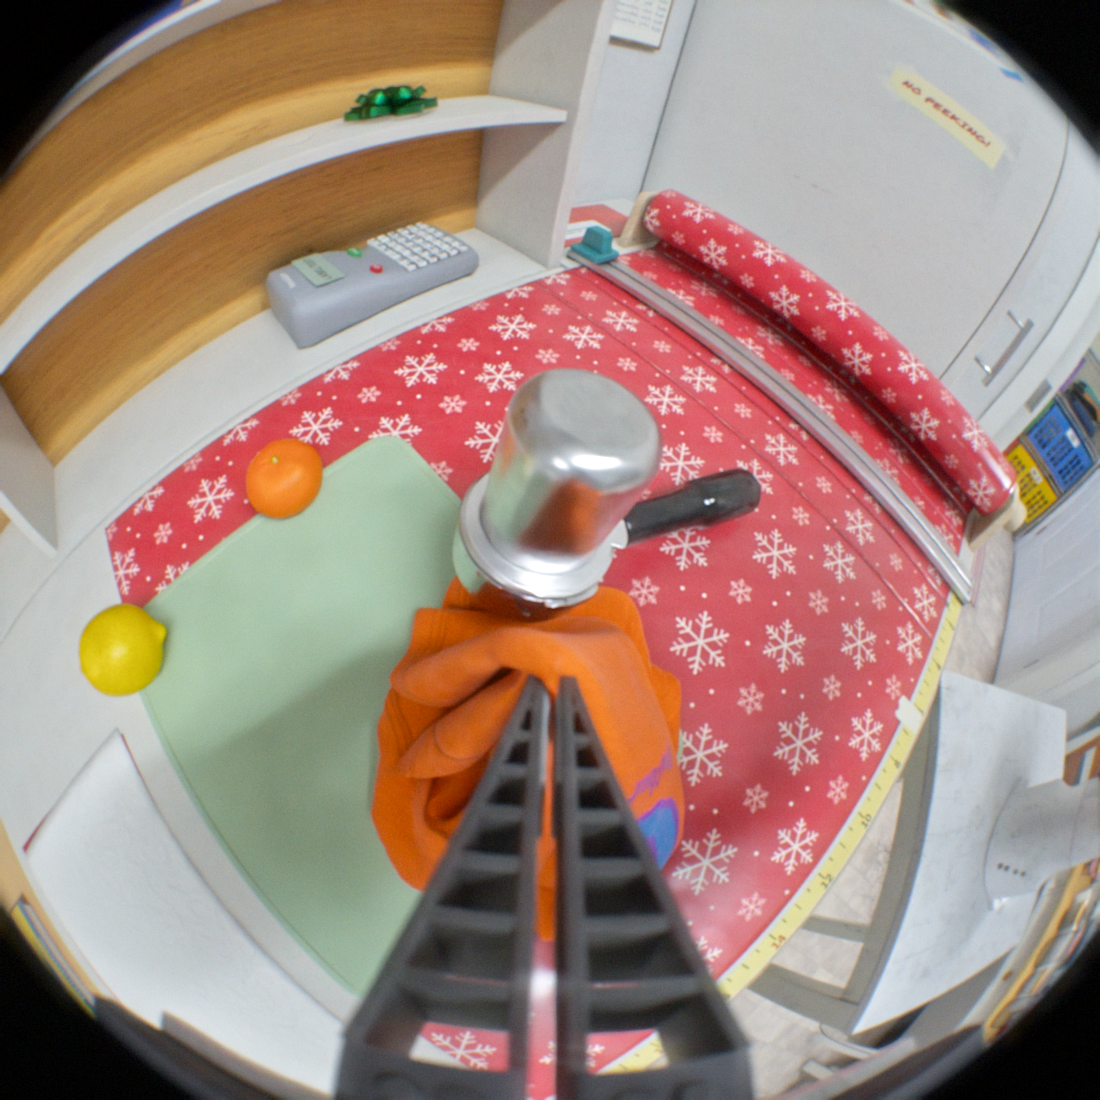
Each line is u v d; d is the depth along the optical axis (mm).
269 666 231
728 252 422
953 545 365
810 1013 244
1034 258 228
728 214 548
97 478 261
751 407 392
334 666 239
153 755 187
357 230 382
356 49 193
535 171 372
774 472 358
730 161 480
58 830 121
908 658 296
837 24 177
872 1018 172
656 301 430
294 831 191
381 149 317
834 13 159
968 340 393
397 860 190
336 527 278
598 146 491
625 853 65
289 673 232
